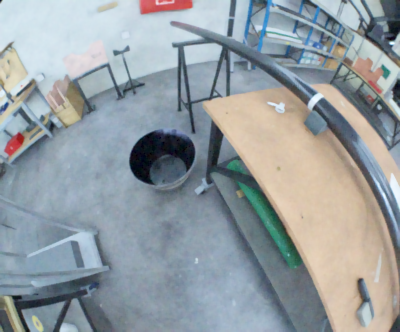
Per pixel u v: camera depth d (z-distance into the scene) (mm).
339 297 228
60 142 1635
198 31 924
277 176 422
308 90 481
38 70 1071
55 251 785
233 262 1077
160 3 1193
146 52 1982
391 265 213
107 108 1928
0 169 1205
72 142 1627
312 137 508
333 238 325
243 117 534
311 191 400
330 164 450
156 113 1837
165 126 1725
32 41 628
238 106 564
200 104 1929
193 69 2459
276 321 784
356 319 153
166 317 832
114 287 917
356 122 616
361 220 342
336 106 662
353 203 375
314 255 308
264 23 1657
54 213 1164
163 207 1284
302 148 477
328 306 222
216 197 1339
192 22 1784
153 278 995
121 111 1877
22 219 1044
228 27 2050
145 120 1777
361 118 656
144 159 1335
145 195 1329
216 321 826
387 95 1179
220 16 1800
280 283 684
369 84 1447
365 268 253
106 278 946
